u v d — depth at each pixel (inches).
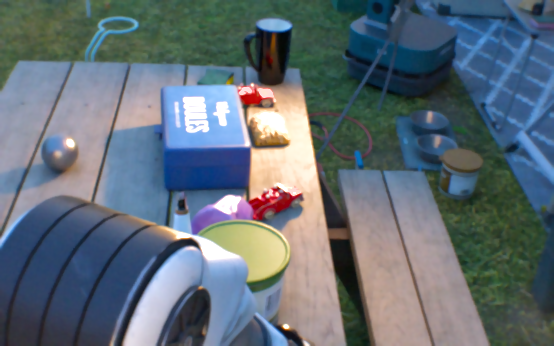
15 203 54.86
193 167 56.53
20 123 64.68
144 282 12.20
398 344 61.72
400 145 124.71
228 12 168.86
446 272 69.99
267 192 55.83
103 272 12.24
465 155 112.38
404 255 71.82
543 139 129.28
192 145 56.15
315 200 57.64
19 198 55.34
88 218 13.16
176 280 12.64
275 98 71.54
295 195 56.06
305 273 50.33
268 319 45.15
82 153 61.18
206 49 152.66
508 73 152.04
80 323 11.95
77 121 65.56
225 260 16.55
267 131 63.67
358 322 87.56
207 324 14.07
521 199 112.88
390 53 135.47
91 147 62.05
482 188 115.16
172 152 55.62
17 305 12.24
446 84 145.84
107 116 66.62
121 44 152.43
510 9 126.86
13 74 72.64
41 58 144.28
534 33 118.41
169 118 59.41
